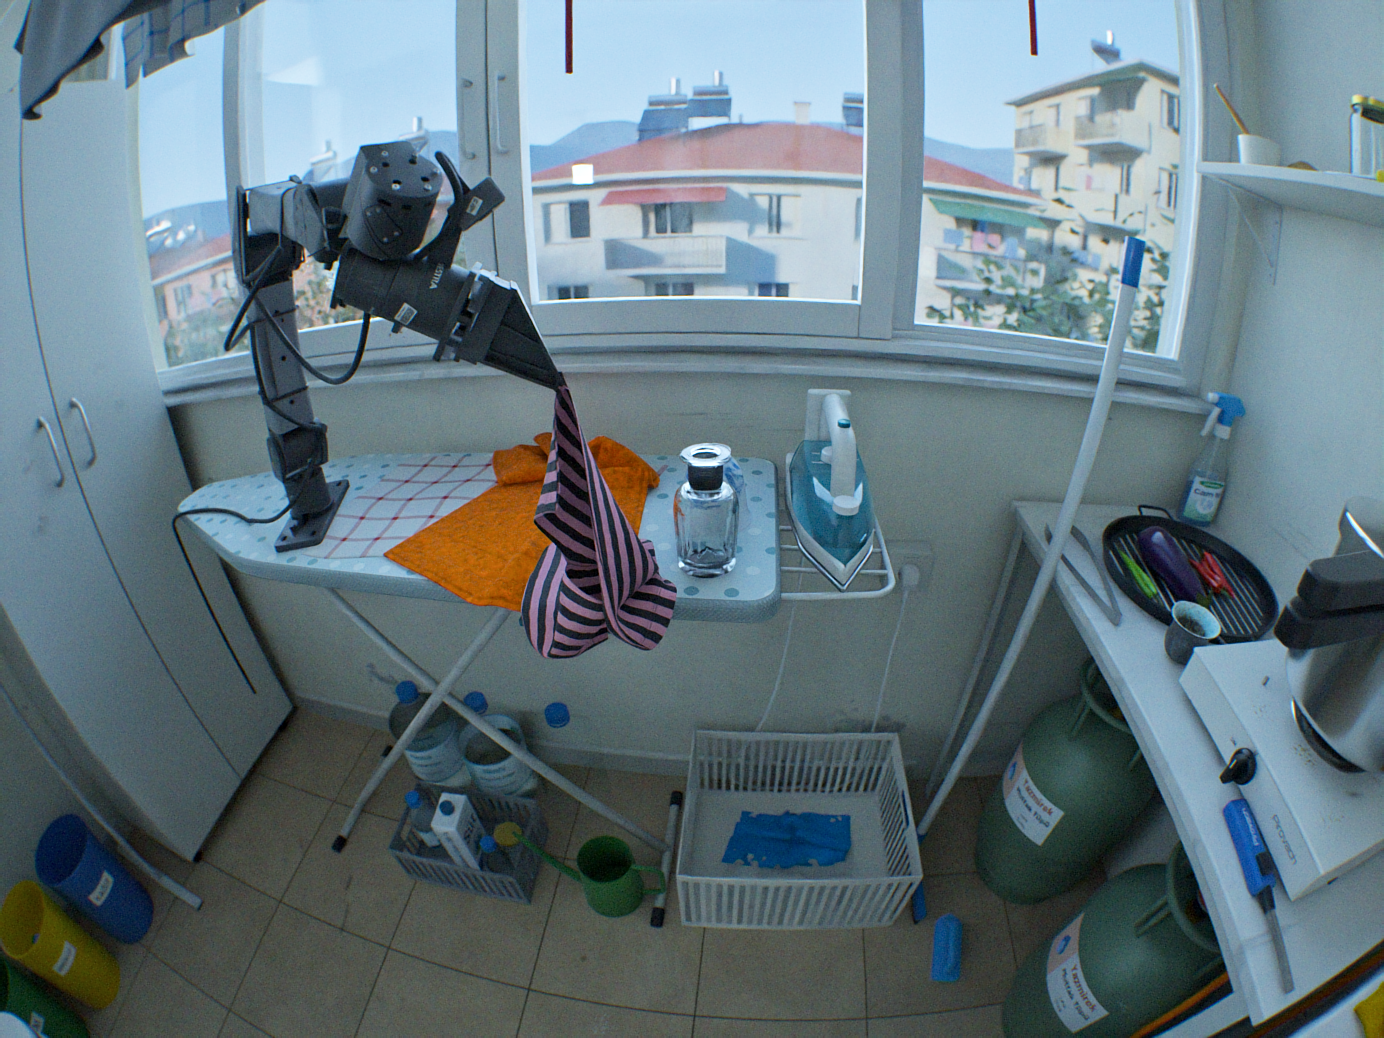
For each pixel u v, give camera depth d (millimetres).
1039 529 836
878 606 1078
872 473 948
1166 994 438
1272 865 298
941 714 1211
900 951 942
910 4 600
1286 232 552
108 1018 453
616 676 1231
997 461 913
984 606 1058
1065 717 892
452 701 983
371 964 861
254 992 712
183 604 1022
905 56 645
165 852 936
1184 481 881
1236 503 769
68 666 659
